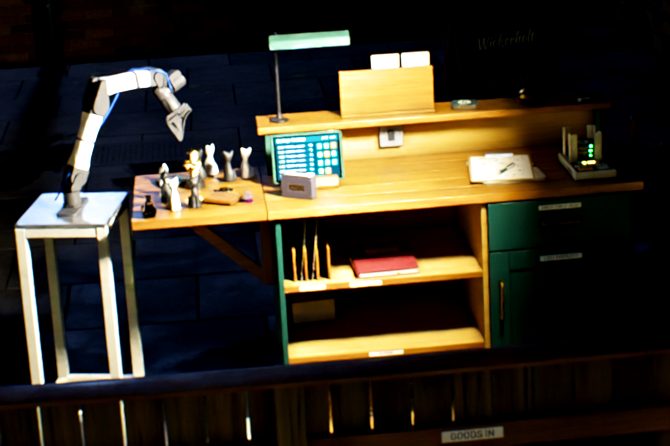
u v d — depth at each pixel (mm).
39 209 5973
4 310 7606
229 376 4208
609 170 5871
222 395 4263
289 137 5986
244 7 12875
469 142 6320
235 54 12709
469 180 5949
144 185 6104
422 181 5968
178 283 7852
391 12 12986
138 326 6217
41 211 5949
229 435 4290
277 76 6169
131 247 6149
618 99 10768
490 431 4310
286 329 5842
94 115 5929
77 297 7730
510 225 5812
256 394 4271
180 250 8315
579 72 11545
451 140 6312
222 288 7756
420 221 6371
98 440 4261
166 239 8494
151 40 12866
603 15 13144
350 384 4288
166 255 8251
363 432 4295
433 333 6024
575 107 6210
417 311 6245
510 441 4322
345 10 12951
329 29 12972
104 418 4249
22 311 7584
